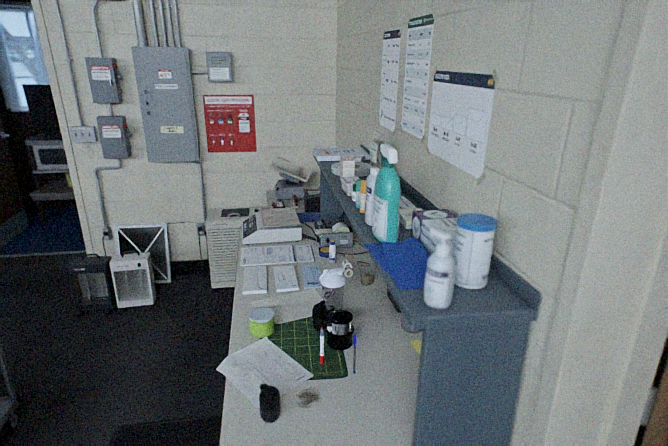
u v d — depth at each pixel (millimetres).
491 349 1044
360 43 2617
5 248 4363
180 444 2179
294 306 1858
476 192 1286
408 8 1784
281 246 2430
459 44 1354
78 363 2759
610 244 847
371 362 1527
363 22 2523
